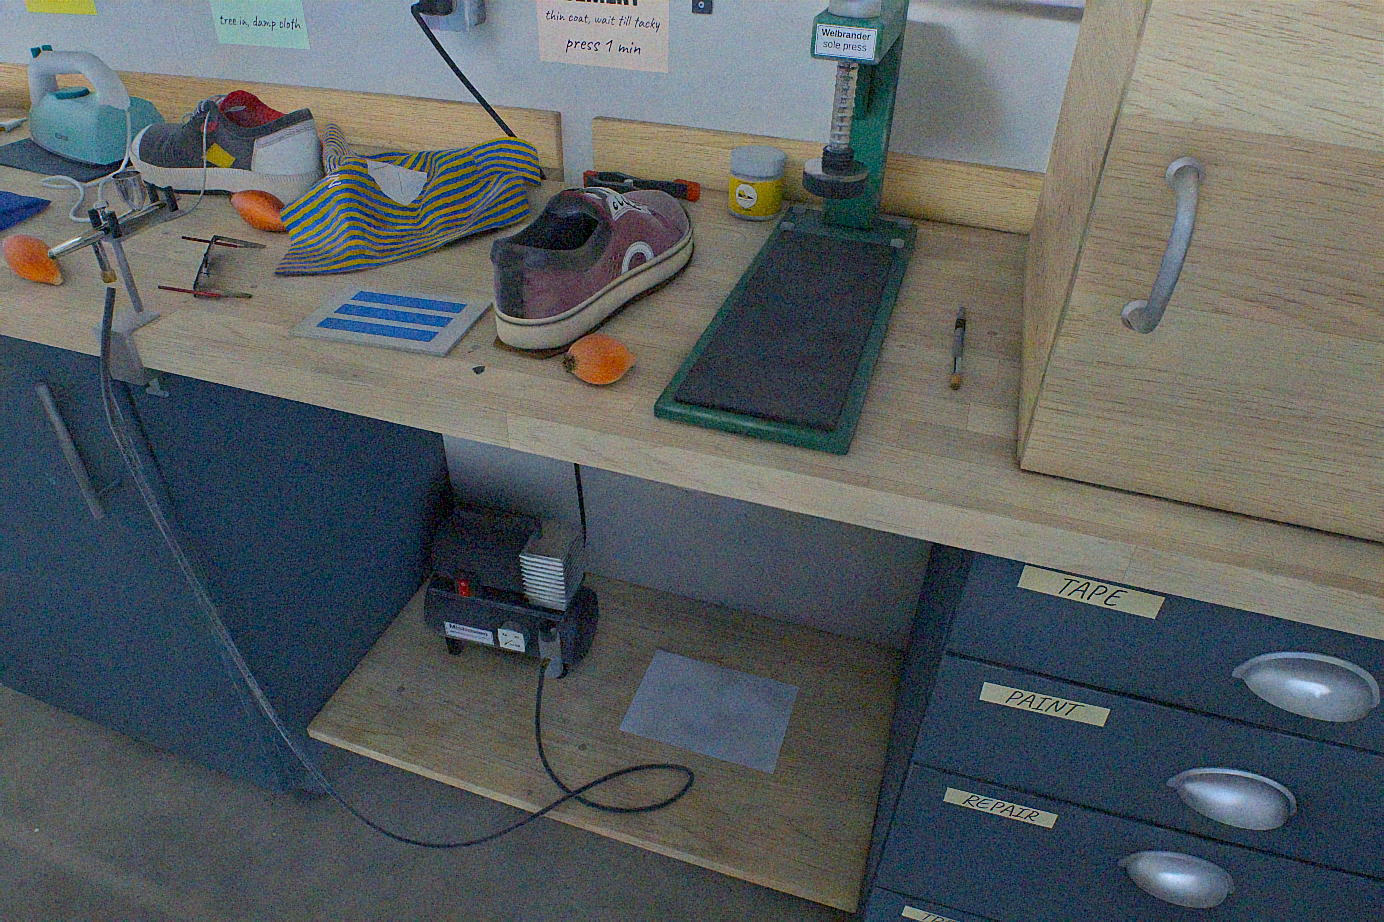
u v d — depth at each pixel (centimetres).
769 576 146.2
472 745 128.0
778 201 101.2
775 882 112.9
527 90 111.7
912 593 138.8
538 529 127.3
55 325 79.3
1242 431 56.5
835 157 79.7
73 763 141.0
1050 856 81.9
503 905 125.9
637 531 149.7
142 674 120.5
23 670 134.7
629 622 148.9
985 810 80.8
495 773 124.4
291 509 116.8
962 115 97.7
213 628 107.2
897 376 73.9
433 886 127.7
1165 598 62.0
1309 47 43.8
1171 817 74.1
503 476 152.2
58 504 102.1
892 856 89.4
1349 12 42.4
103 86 107.2
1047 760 74.8
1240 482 58.5
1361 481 55.8
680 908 126.5
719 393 67.3
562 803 120.3
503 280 71.3
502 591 134.0
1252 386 54.7
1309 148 46.4
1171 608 62.3
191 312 79.7
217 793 138.2
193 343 75.1
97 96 111.9
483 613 134.2
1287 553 57.0
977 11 91.3
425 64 113.8
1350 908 73.8
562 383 71.4
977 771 78.2
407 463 142.3
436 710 132.8
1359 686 59.7
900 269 88.7
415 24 111.1
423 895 126.5
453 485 157.4
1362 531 57.6
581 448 67.5
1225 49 45.1
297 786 130.0
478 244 93.8
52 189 106.0
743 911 126.4
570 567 129.2
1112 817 76.4
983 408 70.3
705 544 146.5
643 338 77.9
